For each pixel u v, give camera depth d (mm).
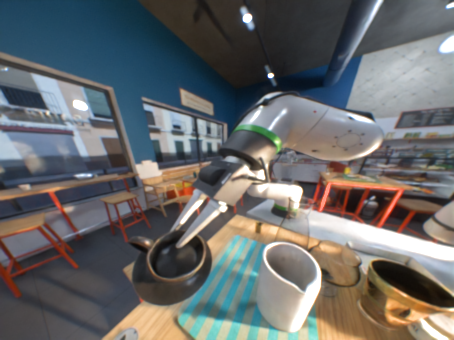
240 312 279
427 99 2774
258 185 754
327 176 1548
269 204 947
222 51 2804
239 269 378
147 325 263
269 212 830
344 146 207
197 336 245
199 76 3054
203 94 3279
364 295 270
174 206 2646
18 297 1037
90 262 1356
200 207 2583
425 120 2875
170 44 2331
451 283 389
